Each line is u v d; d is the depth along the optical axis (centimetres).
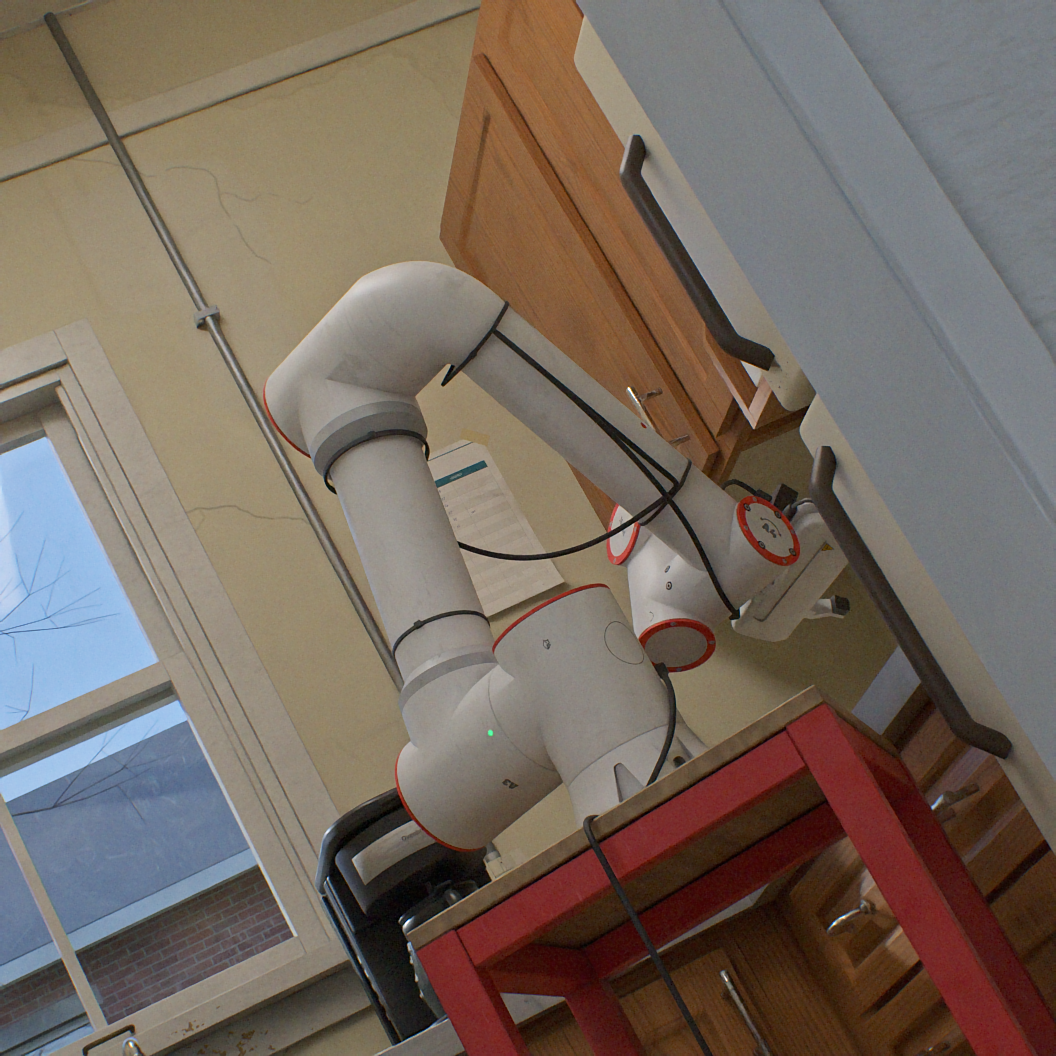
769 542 236.9
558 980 215.0
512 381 231.5
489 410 383.2
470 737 214.5
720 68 137.4
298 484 371.1
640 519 237.4
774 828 222.7
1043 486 123.8
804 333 140.8
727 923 295.6
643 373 335.7
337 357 233.2
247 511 371.0
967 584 134.7
